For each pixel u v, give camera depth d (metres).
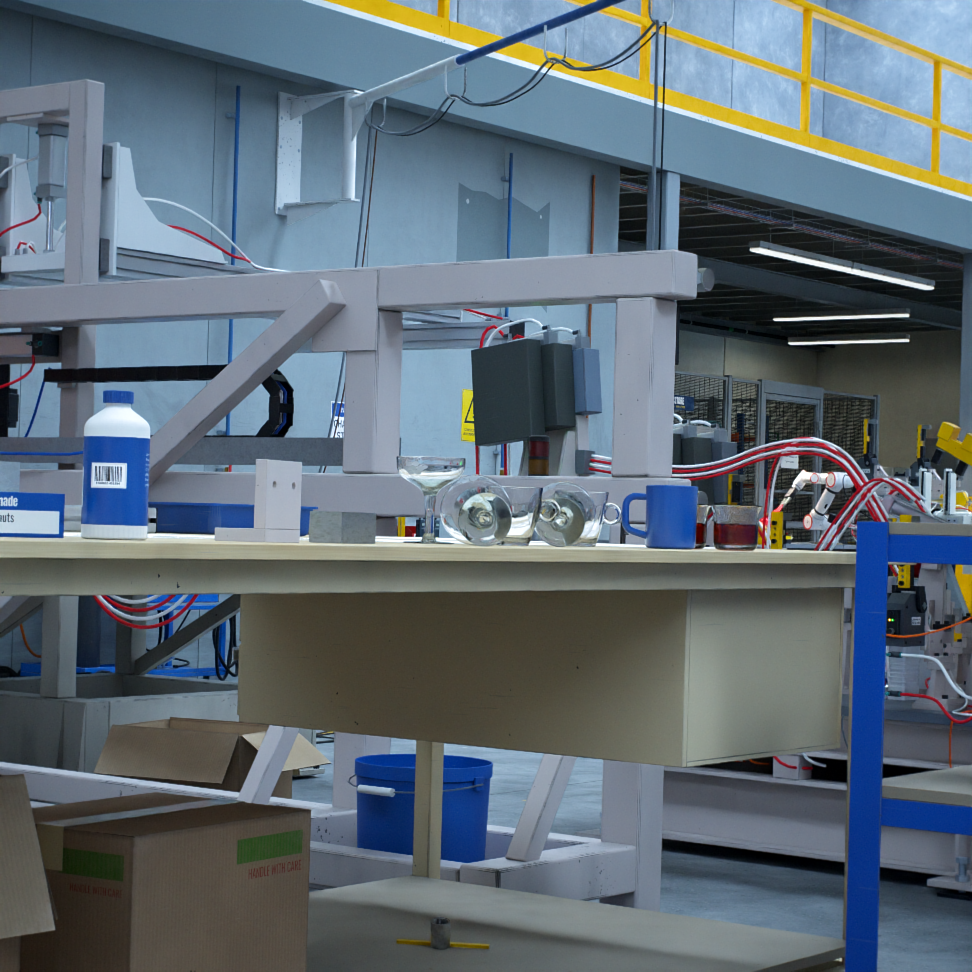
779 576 3.584
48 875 3.135
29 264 6.513
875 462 11.837
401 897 4.140
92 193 6.307
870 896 3.300
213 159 11.479
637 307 4.949
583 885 4.745
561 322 13.904
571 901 4.150
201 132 11.404
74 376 6.178
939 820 3.244
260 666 3.984
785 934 3.874
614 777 4.949
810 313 22.790
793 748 3.729
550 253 13.802
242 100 11.636
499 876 4.513
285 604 3.953
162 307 5.821
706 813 6.219
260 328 11.768
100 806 3.358
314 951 3.599
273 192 11.831
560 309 13.894
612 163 14.320
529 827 4.660
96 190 6.319
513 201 13.495
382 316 5.403
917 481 12.244
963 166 26.896
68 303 6.032
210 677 10.776
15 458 6.288
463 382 13.136
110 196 6.367
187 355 11.347
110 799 3.441
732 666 3.571
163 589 2.508
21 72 10.466
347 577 2.755
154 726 6.731
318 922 3.858
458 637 3.723
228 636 11.611
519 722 3.644
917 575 23.550
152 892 3.090
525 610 3.644
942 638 5.894
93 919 3.091
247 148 11.671
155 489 5.817
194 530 3.656
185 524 3.667
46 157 6.489
